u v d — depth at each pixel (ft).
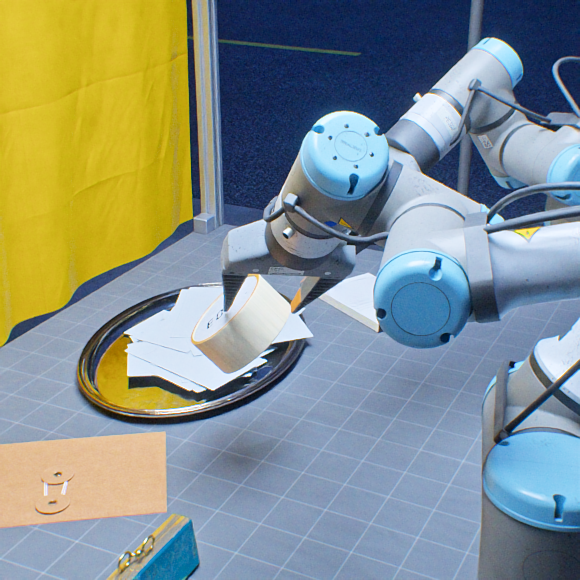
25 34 4.508
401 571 3.230
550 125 3.754
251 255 2.916
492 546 2.307
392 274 2.120
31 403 4.173
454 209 2.433
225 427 3.994
